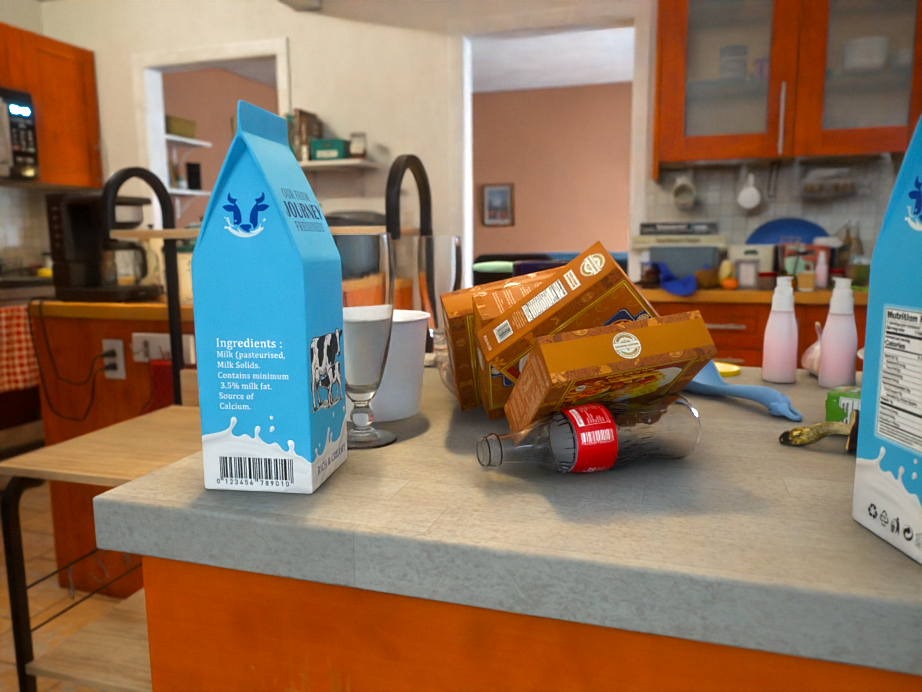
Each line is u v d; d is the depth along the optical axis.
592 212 6.147
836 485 0.493
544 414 0.533
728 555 0.385
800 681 0.365
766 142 2.578
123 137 3.820
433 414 0.706
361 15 3.318
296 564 0.438
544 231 6.297
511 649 0.413
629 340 0.504
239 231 0.465
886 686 0.352
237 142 0.457
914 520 0.376
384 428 0.654
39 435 3.183
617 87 5.941
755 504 0.459
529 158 6.247
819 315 2.323
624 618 0.379
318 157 3.313
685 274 2.729
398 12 3.263
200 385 0.483
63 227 2.080
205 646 0.483
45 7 3.856
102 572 2.183
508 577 0.396
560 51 4.953
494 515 0.444
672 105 2.657
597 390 0.516
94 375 1.983
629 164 5.998
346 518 0.441
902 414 0.384
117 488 0.499
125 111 3.793
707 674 0.379
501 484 0.501
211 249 0.468
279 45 3.450
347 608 0.443
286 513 0.450
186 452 1.187
